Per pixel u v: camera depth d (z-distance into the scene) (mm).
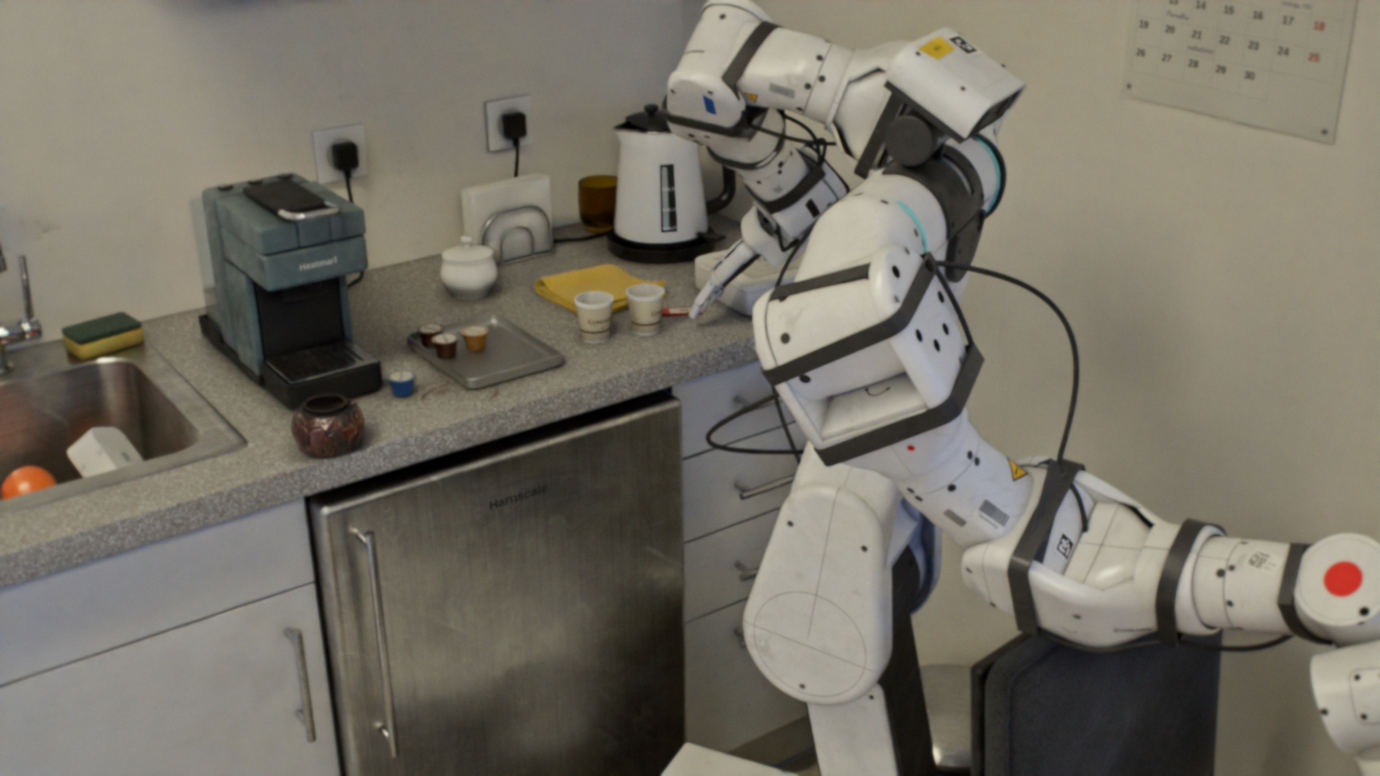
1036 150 2074
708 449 2284
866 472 1524
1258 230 1816
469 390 2046
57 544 1701
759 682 2528
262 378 2049
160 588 1836
